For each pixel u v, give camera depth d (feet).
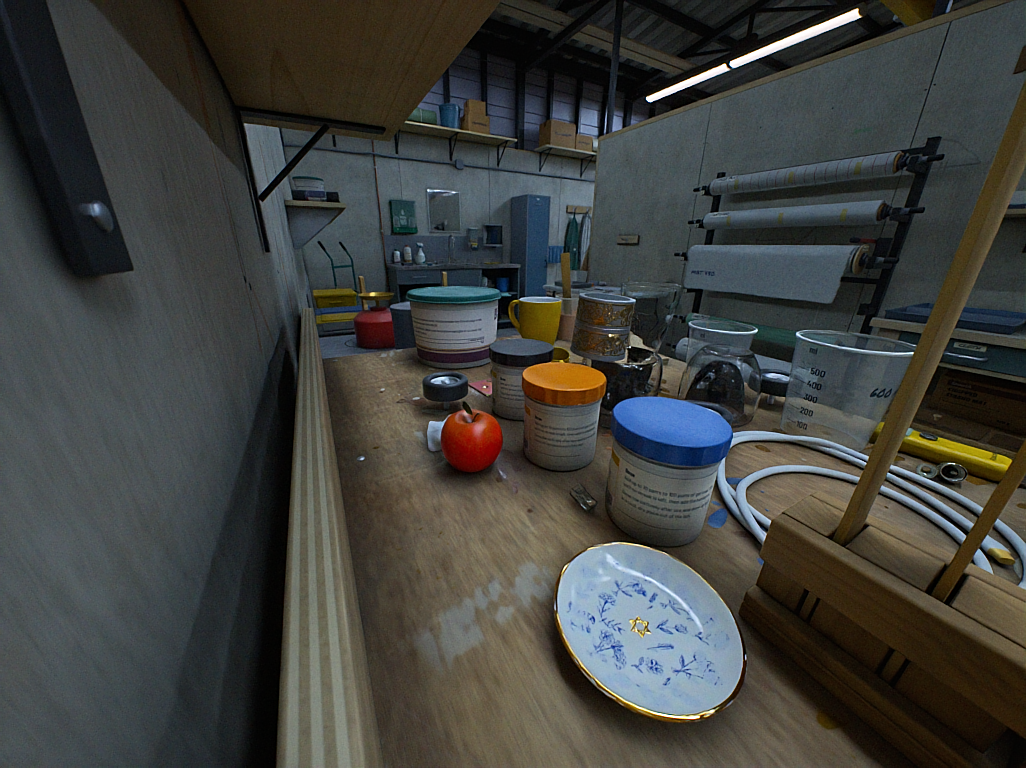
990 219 0.394
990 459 1.099
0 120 0.247
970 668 0.420
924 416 5.100
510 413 1.470
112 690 0.255
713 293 9.303
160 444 0.397
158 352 0.433
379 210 14.111
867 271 6.606
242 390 0.810
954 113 5.383
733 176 7.565
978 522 0.427
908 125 5.830
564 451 1.111
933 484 1.053
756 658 0.619
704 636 0.638
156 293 0.456
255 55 1.066
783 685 0.579
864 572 0.503
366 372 2.037
